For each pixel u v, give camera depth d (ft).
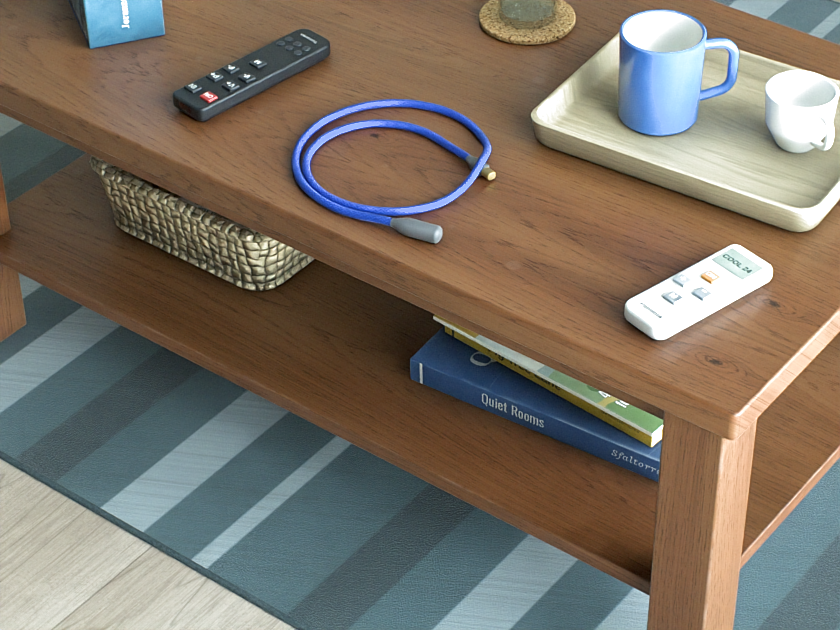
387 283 6.478
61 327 8.170
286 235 6.448
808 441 6.925
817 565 7.124
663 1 7.334
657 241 6.252
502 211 6.379
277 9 7.324
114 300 7.552
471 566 7.140
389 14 7.289
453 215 6.366
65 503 7.432
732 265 6.057
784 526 7.271
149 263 7.720
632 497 6.729
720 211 6.365
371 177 6.527
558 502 6.715
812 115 6.432
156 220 7.680
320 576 7.112
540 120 6.585
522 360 6.973
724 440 5.823
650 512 6.675
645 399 5.827
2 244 7.822
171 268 7.695
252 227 6.756
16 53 7.119
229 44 7.147
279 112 6.818
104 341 8.100
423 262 6.185
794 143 6.518
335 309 7.497
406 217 6.285
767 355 5.836
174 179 6.656
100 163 7.705
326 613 6.979
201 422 7.728
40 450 7.620
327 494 7.423
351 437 7.010
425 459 6.880
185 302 7.538
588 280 6.109
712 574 6.159
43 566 7.192
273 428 7.698
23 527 7.341
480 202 6.416
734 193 6.291
